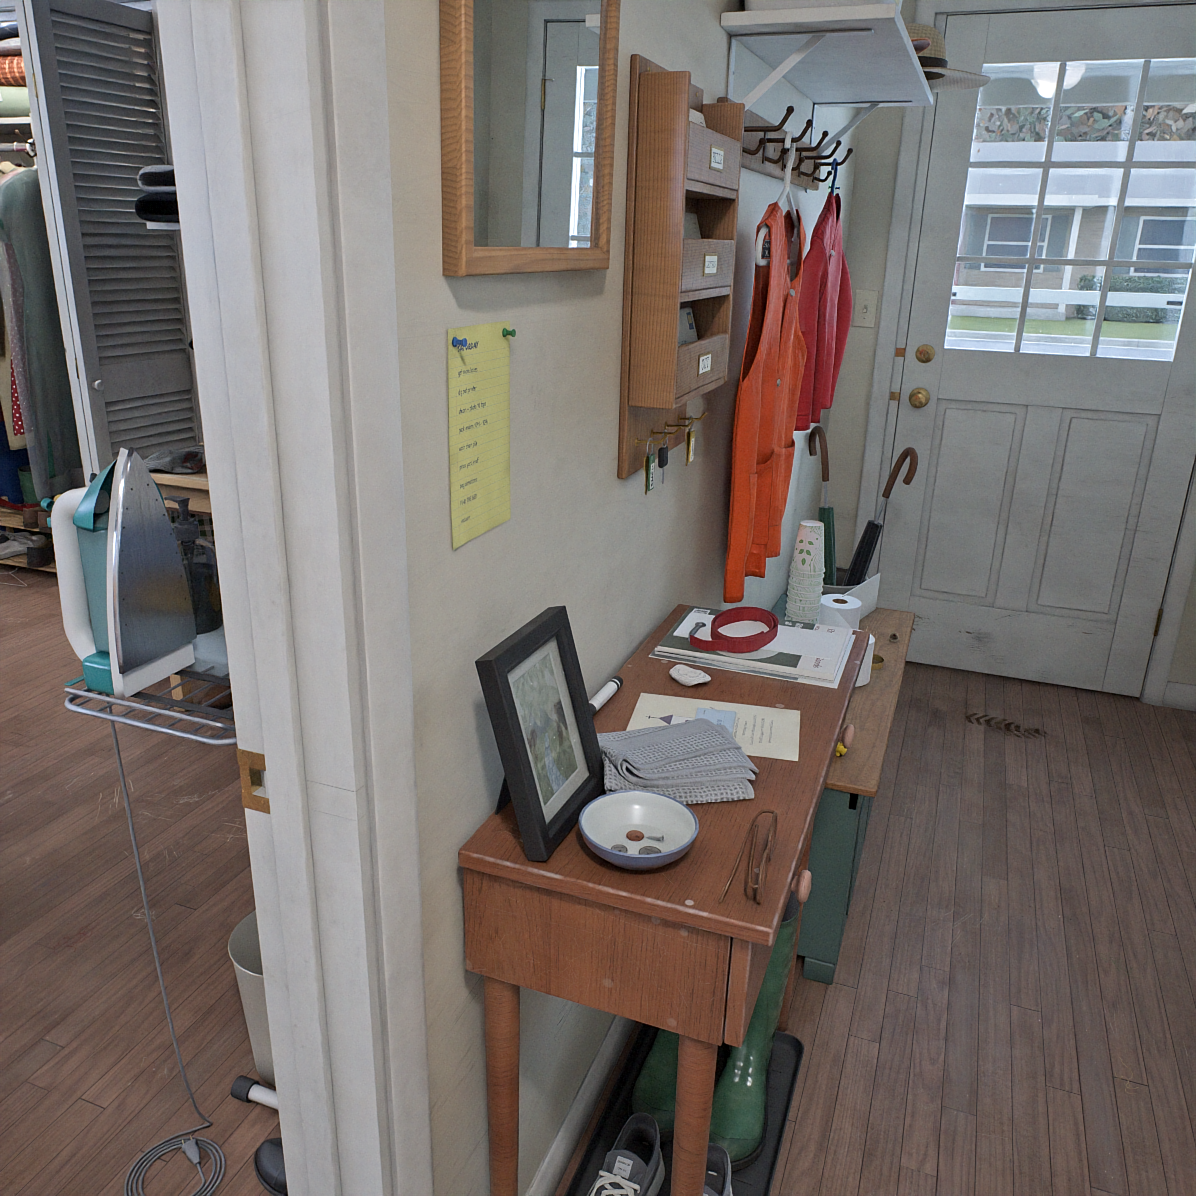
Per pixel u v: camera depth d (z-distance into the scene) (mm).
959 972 2012
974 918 2175
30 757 2743
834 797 1841
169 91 693
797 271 1949
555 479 1152
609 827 1035
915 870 2339
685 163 1200
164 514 1153
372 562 792
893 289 3125
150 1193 1508
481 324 926
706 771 1132
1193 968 2037
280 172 681
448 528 924
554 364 1102
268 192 689
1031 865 2368
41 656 3391
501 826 1049
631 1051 1761
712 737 1200
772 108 1916
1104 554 3157
